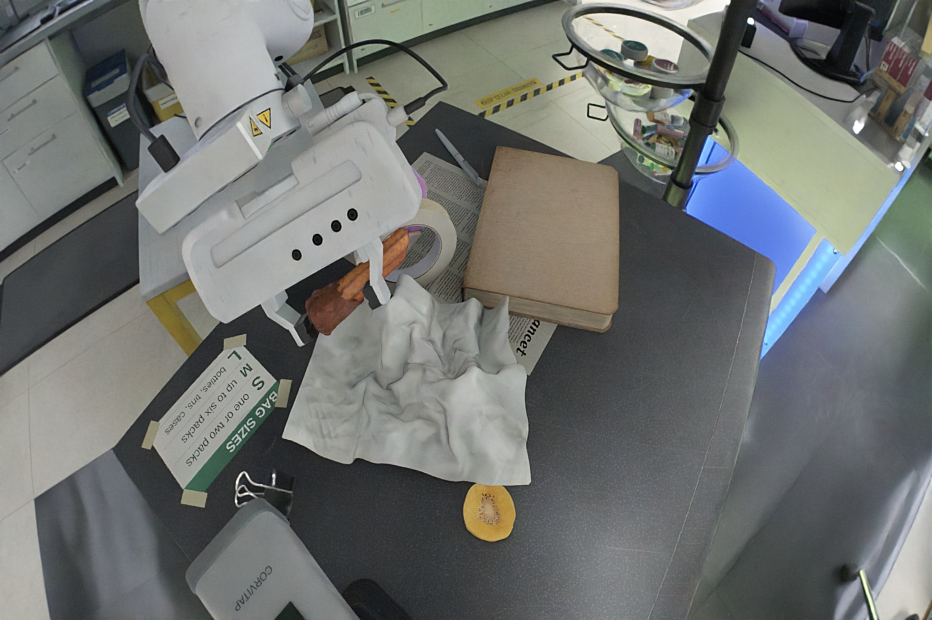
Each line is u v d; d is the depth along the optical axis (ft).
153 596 3.860
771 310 4.027
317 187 1.050
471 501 1.361
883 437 4.577
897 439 4.538
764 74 2.899
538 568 1.269
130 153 7.333
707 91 2.326
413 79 8.698
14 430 4.739
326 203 1.055
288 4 1.096
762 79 2.931
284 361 1.654
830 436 4.663
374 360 1.622
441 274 1.857
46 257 6.432
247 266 1.115
